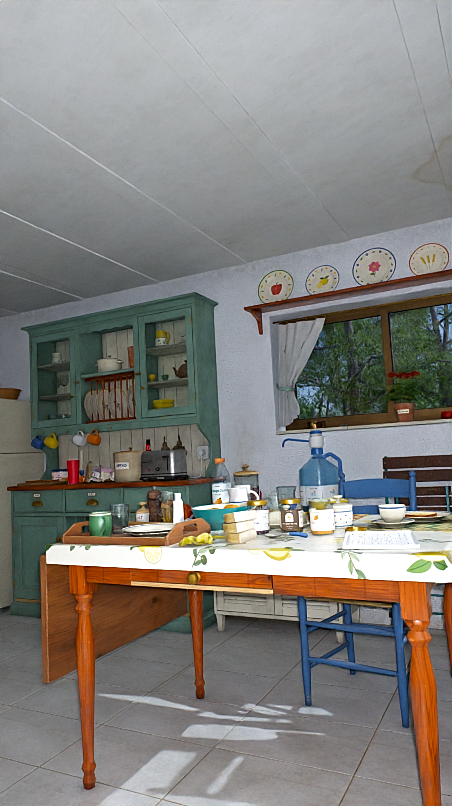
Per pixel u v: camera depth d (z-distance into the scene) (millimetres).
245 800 1699
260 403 3791
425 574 1316
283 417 3779
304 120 2275
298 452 3651
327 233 3436
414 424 3317
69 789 1806
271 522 1980
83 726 1813
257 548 1561
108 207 2950
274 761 1907
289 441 3683
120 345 4318
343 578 1467
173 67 1918
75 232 3242
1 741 2150
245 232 3373
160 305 3841
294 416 3733
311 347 3719
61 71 1919
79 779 1860
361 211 3165
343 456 3516
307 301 3585
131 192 2785
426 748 1348
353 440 3493
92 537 1815
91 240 3370
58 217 3035
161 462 3560
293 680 2589
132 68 1923
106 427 4002
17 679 2778
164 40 1793
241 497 2249
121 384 4034
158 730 2171
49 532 3930
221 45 1838
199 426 3666
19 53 1826
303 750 1968
